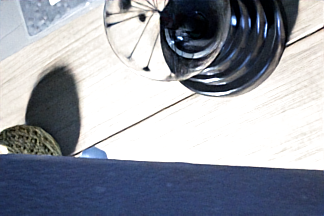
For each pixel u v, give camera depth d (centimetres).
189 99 37.5
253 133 35.0
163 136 38.8
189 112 37.5
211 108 36.6
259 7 31.6
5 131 41.1
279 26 32.0
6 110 47.3
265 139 34.6
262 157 34.8
